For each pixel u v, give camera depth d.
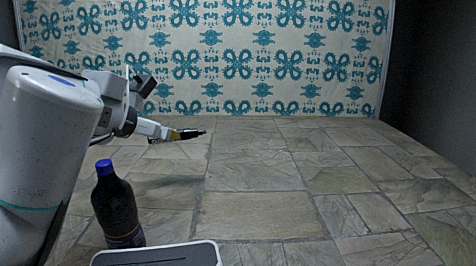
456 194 0.441
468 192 0.442
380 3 0.839
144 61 0.942
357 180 0.528
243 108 1.020
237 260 0.326
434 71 1.701
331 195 0.476
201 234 0.376
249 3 0.858
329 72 0.957
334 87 0.981
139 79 0.383
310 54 0.930
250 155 0.664
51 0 0.827
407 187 0.486
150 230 0.379
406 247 0.323
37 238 0.178
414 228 0.361
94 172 0.556
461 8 1.330
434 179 0.510
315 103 1.010
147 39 0.908
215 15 0.876
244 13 0.873
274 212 0.431
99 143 0.328
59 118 0.169
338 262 0.313
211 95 0.999
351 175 0.551
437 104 1.689
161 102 1.010
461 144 1.437
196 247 0.211
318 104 1.011
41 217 0.182
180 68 0.955
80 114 0.184
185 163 0.616
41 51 0.910
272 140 0.769
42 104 0.157
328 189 0.498
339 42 0.908
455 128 1.498
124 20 0.876
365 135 0.813
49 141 0.169
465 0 1.280
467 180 0.491
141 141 0.756
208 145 0.730
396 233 0.355
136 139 0.773
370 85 0.974
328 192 0.487
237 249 0.346
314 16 0.872
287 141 0.761
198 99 1.005
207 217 0.418
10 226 0.152
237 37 0.909
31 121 0.156
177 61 0.944
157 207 0.440
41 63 0.217
